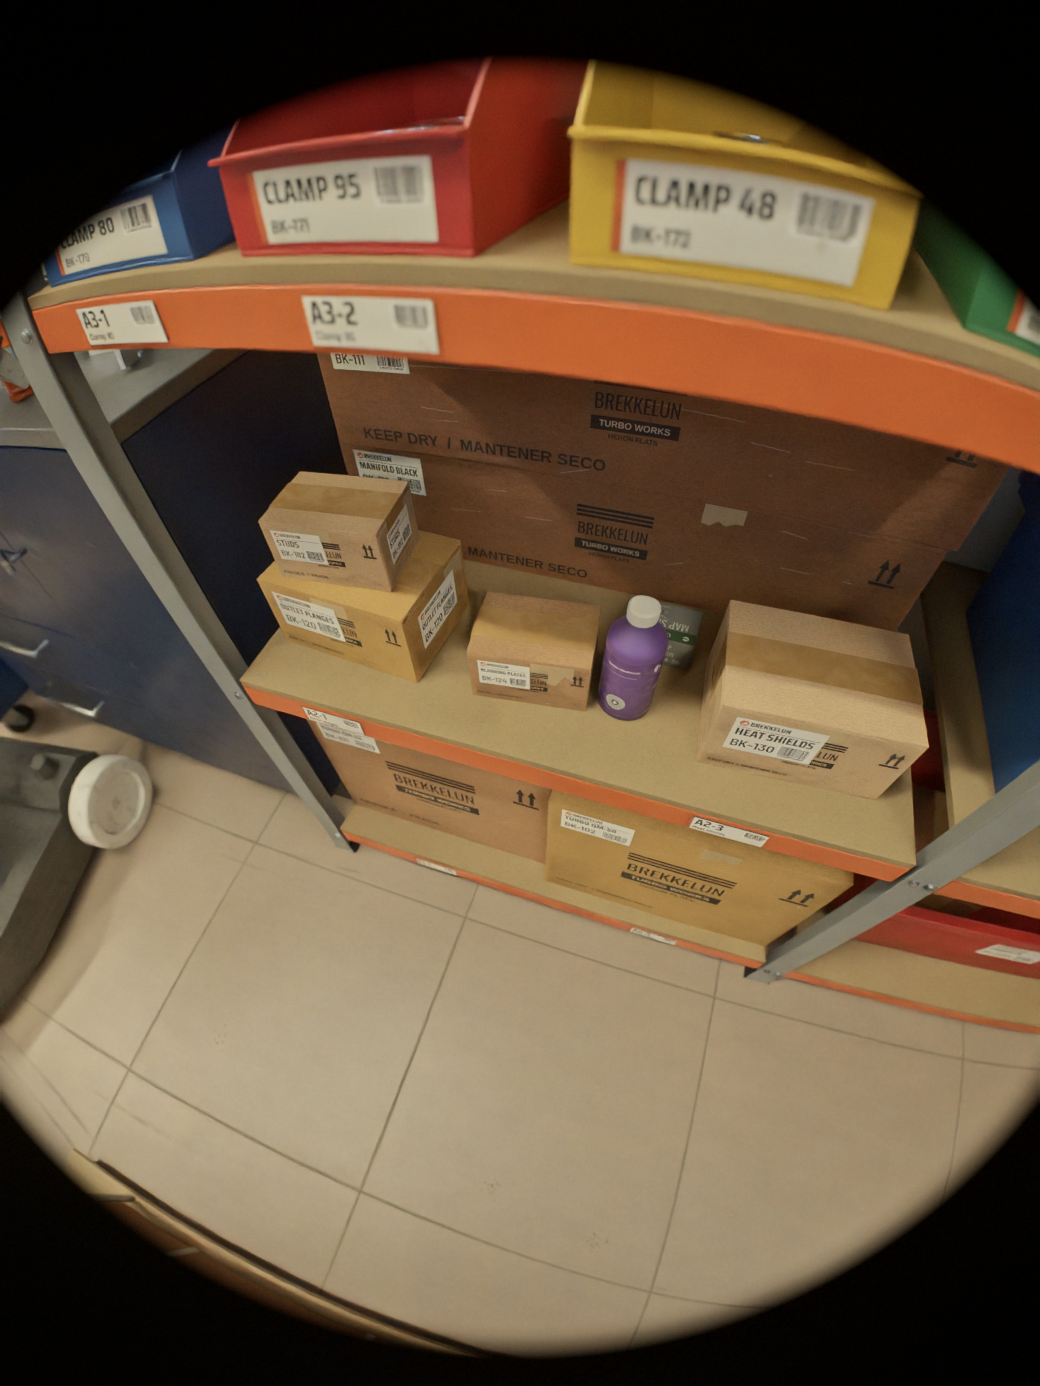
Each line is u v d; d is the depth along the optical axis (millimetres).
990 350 209
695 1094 911
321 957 1060
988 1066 892
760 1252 758
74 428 426
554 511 718
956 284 231
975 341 212
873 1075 908
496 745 644
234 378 639
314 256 282
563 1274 758
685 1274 748
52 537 672
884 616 676
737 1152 854
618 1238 787
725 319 243
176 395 569
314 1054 958
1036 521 567
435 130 213
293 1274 747
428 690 693
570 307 260
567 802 751
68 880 1074
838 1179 814
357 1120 896
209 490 655
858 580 651
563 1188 834
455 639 742
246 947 1070
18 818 1047
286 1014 998
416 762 867
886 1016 965
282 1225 795
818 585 676
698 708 669
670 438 590
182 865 1169
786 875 709
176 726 1081
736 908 845
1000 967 862
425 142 224
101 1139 851
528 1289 745
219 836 1209
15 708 1335
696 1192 822
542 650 622
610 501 681
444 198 243
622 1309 720
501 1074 940
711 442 580
